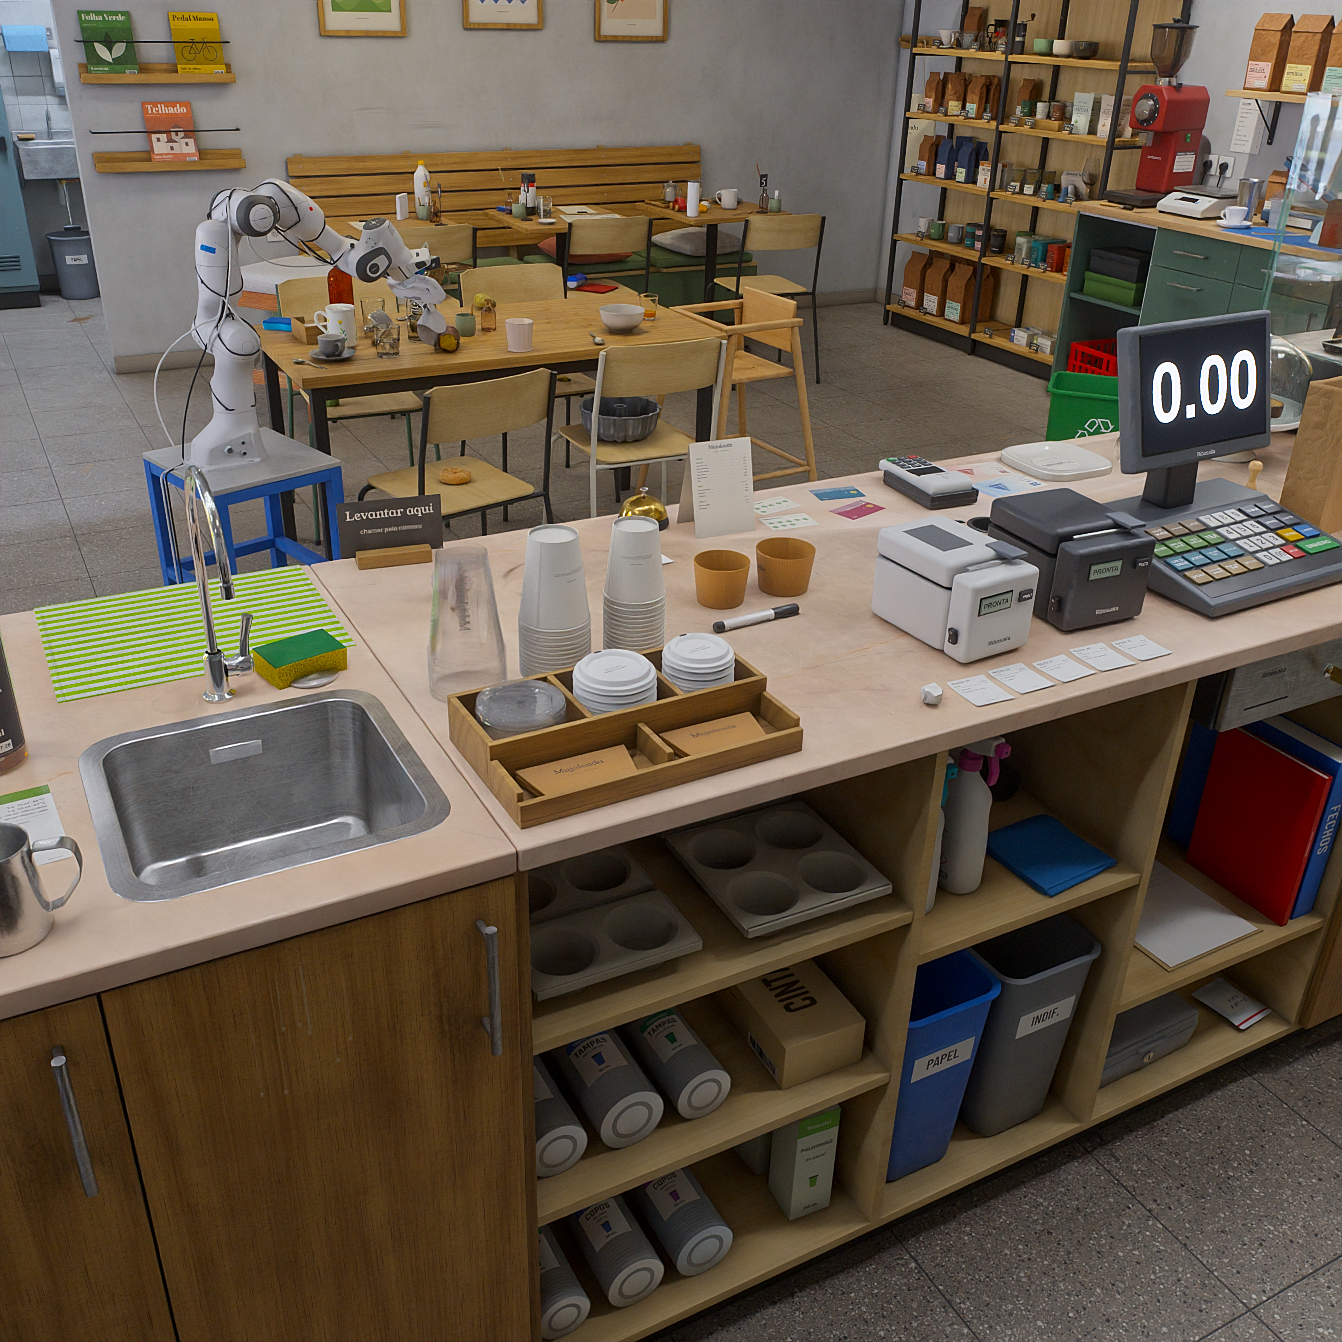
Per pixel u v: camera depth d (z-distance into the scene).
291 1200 1.357
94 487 4.983
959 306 7.257
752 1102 1.760
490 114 6.726
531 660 1.596
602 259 6.818
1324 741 2.158
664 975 1.564
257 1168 1.317
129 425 5.673
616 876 1.707
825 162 7.770
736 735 1.464
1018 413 6.192
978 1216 2.113
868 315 7.986
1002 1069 2.021
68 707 1.525
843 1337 1.917
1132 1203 2.144
